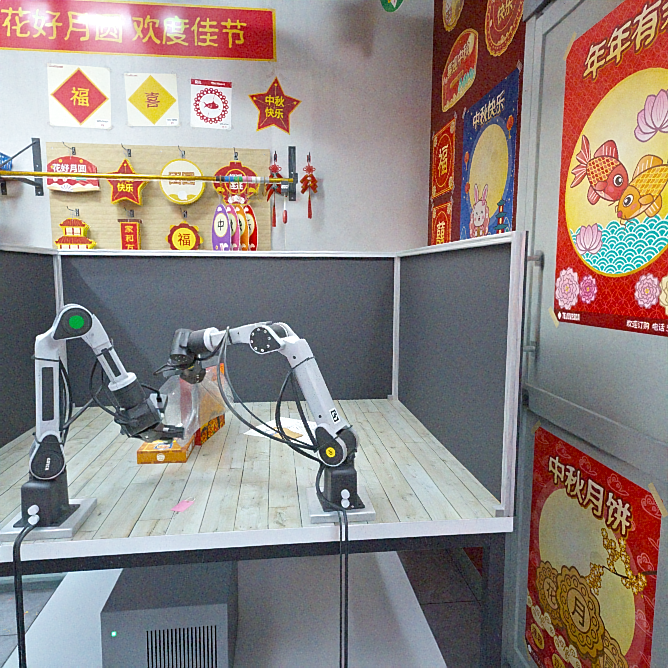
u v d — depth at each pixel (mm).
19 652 950
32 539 979
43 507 989
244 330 1135
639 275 1129
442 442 1517
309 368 1086
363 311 2019
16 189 2610
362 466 1346
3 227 2624
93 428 1676
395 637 1592
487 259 1186
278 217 2763
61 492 1027
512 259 1022
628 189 1162
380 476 1280
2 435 1500
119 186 2577
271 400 2018
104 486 1222
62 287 1881
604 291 1247
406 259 1902
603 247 1250
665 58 1055
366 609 1722
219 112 2667
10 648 1868
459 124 2350
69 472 1308
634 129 1143
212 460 1389
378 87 2741
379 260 2003
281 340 1093
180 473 1299
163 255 1891
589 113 1303
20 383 1606
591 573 1315
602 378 1259
